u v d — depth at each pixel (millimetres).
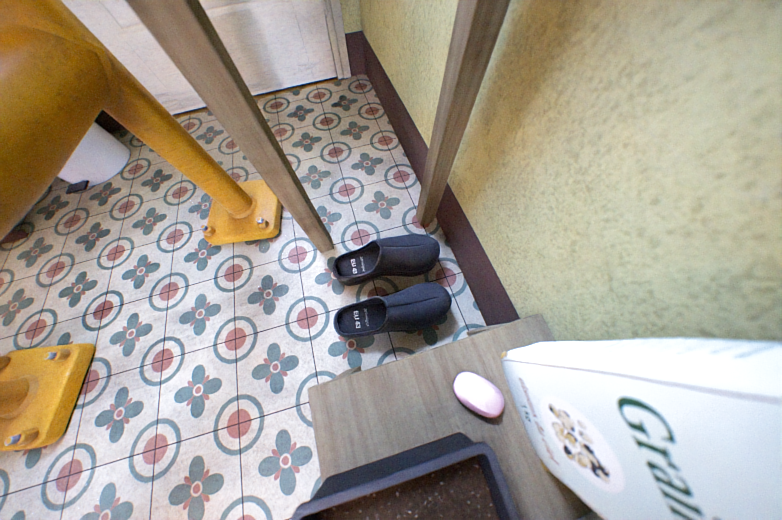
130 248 570
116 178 677
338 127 722
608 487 136
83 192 659
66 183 679
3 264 568
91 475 382
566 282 236
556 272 245
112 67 265
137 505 364
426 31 355
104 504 365
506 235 314
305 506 166
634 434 113
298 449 388
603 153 167
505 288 354
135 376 446
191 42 157
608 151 164
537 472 214
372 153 667
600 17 145
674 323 154
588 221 194
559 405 165
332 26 691
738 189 112
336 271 462
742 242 115
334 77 833
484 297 433
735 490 79
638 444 112
